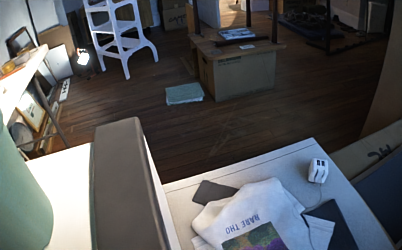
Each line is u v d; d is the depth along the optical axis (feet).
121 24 6.391
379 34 9.145
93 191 0.736
